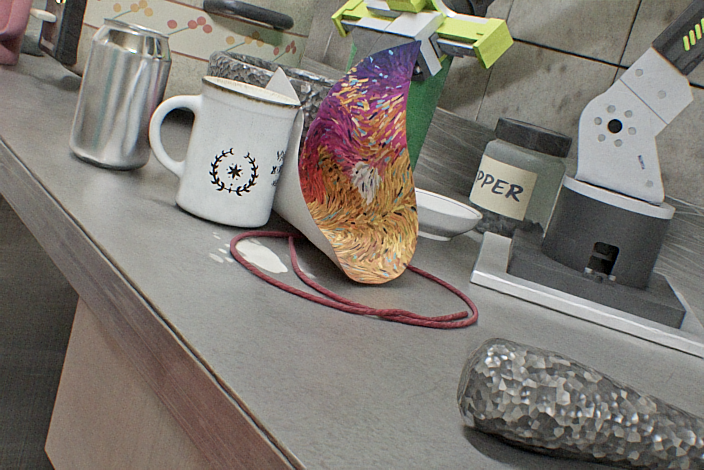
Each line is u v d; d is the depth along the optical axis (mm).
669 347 723
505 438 436
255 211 700
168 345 479
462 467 409
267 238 699
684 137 970
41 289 1086
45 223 660
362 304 604
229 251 636
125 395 551
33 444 1147
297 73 980
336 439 401
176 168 708
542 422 424
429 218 847
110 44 741
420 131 1113
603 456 433
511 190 937
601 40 1073
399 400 464
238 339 482
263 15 1038
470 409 432
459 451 425
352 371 484
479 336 609
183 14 1051
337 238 741
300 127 705
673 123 983
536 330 663
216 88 676
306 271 642
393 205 704
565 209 790
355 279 643
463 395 437
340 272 665
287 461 379
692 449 432
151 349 495
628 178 767
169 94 1075
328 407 431
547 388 425
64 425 628
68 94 1082
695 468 435
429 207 933
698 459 433
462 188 1200
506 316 677
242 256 633
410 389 482
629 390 438
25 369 1109
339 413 428
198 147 690
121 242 587
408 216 690
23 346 1098
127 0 1055
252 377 440
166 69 766
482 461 421
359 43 780
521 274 760
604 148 770
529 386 425
